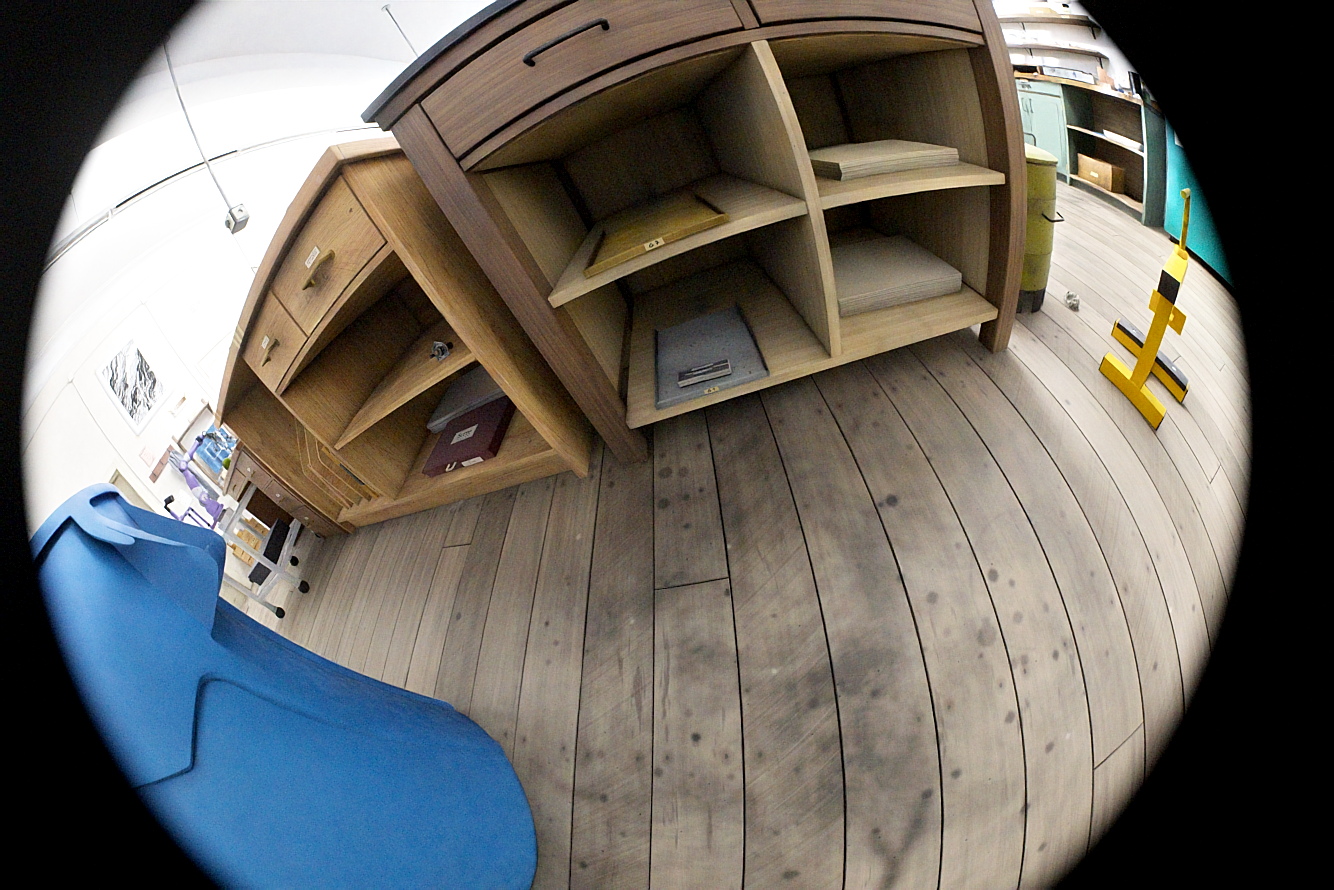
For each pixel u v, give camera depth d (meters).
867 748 0.270
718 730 0.382
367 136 3.430
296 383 0.745
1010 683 0.202
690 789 0.327
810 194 0.399
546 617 0.641
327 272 0.453
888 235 0.828
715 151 0.814
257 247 2.445
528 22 0.220
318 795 0.117
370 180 0.374
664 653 0.504
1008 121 0.179
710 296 0.981
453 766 0.322
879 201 0.778
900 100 0.409
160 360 1.195
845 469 0.578
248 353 0.556
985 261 0.449
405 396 0.702
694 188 0.809
